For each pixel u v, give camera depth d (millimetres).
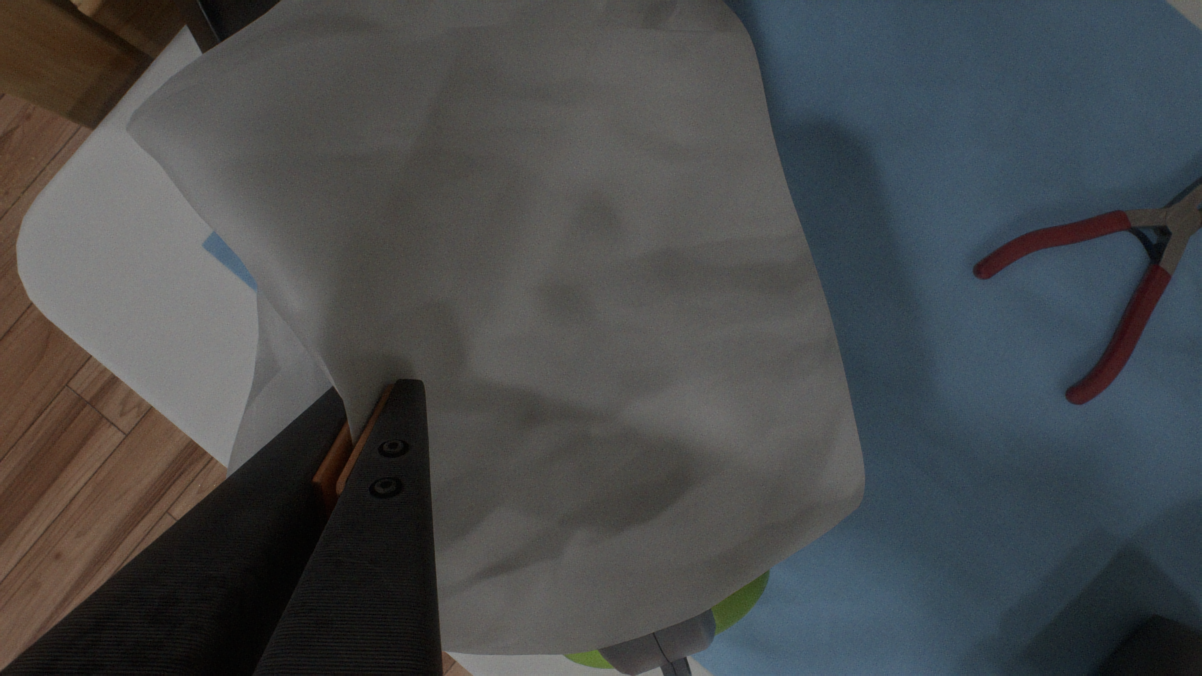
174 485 1051
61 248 319
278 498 78
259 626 70
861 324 318
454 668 1046
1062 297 320
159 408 319
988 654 315
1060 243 312
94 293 319
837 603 315
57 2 316
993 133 321
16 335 1056
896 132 321
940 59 322
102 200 320
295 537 78
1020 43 322
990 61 322
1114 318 319
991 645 315
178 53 321
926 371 318
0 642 1045
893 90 322
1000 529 317
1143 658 291
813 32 322
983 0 323
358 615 64
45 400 1053
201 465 1052
